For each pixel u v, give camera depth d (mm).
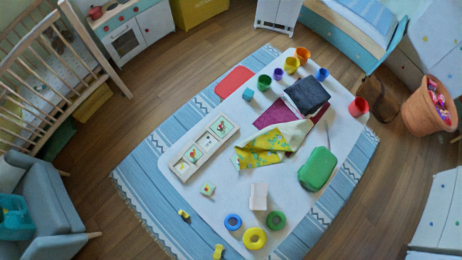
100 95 1274
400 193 1143
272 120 760
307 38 1685
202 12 1589
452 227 638
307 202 649
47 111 822
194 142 708
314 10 1504
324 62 1575
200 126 746
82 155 1192
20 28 643
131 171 1170
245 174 684
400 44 1302
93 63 928
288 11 1450
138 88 1412
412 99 1261
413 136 1339
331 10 1367
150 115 1328
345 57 1626
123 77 1454
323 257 996
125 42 1342
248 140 720
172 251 997
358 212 1104
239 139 731
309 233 1058
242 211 635
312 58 1582
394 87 1540
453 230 614
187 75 1462
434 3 748
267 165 698
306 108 734
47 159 1066
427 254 725
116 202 1090
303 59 825
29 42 478
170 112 1341
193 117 1326
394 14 1442
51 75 857
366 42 1320
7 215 430
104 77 1031
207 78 1454
